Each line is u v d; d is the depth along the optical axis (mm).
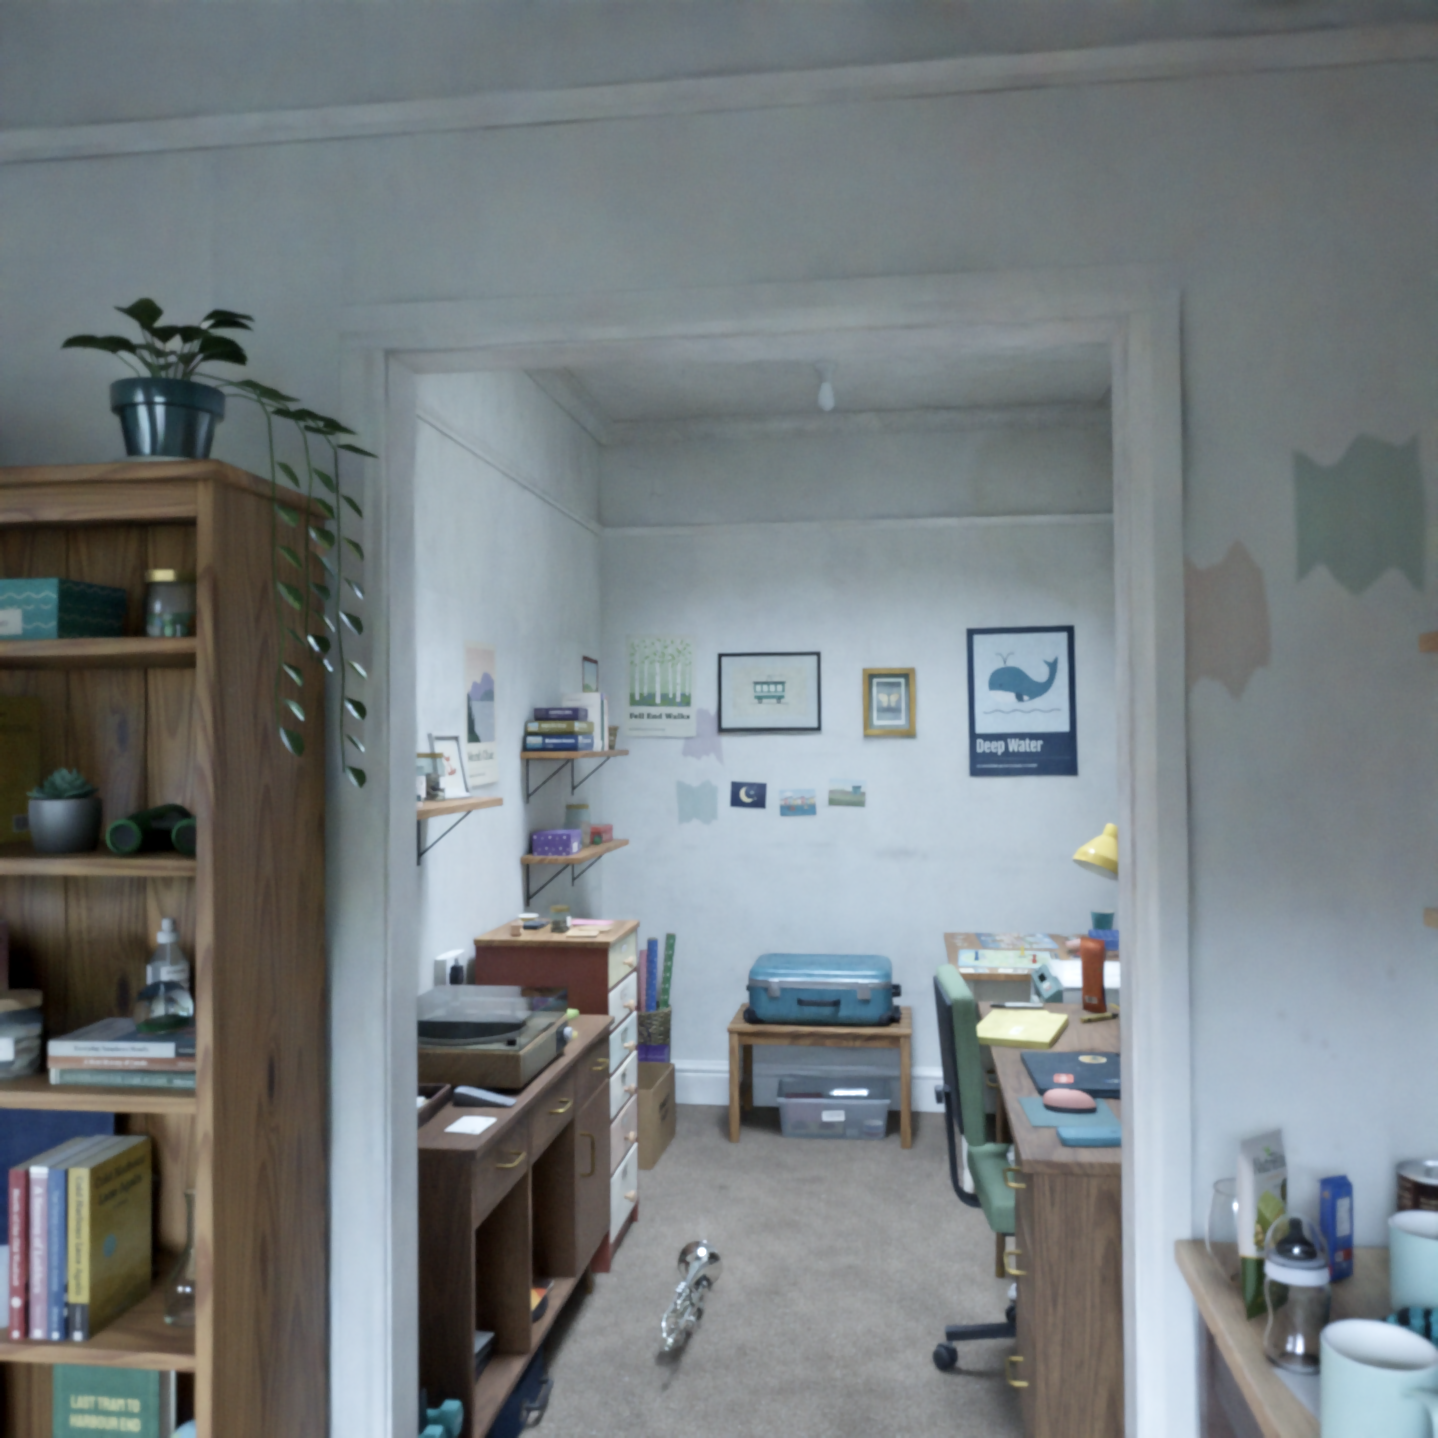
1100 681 5202
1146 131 1693
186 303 1872
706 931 5400
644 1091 4560
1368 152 1655
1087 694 5208
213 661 1510
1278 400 1664
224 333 1863
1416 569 1637
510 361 1864
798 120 1756
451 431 3651
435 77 1827
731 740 5401
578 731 4358
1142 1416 1659
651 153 1783
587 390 4943
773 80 1740
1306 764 1651
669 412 5284
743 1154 4715
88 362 1891
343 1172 1797
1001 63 1699
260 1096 1609
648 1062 4964
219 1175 1512
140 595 1833
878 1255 3788
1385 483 1644
